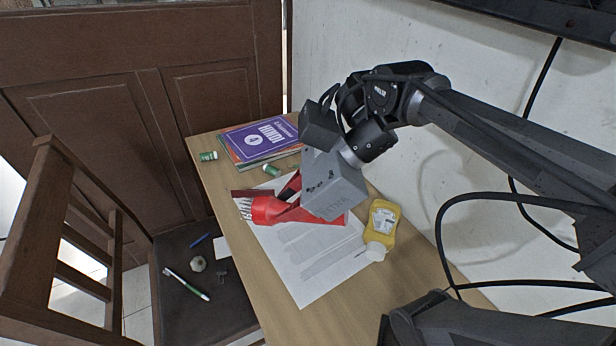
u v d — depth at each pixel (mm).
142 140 918
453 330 293
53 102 735
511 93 384
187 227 964
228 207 659
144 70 781
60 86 724
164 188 1086
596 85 307
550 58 310
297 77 937
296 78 946
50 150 581
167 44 766
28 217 453
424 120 279
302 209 409
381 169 695
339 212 379
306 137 334
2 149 744
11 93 686
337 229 629
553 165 149
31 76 674
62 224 526
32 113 733
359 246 599
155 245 907
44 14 618
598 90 307
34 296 405
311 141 338
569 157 168
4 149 746
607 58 294
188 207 1220
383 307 507
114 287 612
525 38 350
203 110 950
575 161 165
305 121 334
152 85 816
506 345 235
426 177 572
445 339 304
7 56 632
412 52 504
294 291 518
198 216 1271
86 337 461
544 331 220
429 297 379
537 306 450
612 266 143
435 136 519
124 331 1112
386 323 482
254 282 528
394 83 273
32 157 791
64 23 641
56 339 420
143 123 884
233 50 860
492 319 269
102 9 660
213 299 789
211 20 778
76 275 517
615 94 297
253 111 1054
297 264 559
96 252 606
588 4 237
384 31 546
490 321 267
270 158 778
